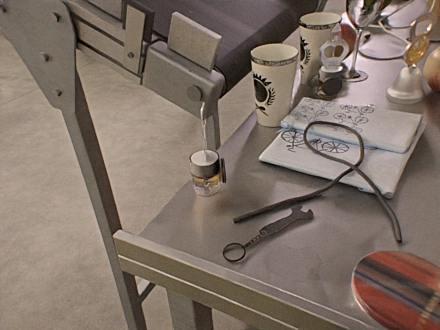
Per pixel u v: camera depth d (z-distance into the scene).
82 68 3.499
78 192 2.109
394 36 0.957
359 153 0.571
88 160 0.916
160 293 1.569
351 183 0.521
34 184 2.187
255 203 0.510
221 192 0.532
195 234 0.472
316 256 0.436
